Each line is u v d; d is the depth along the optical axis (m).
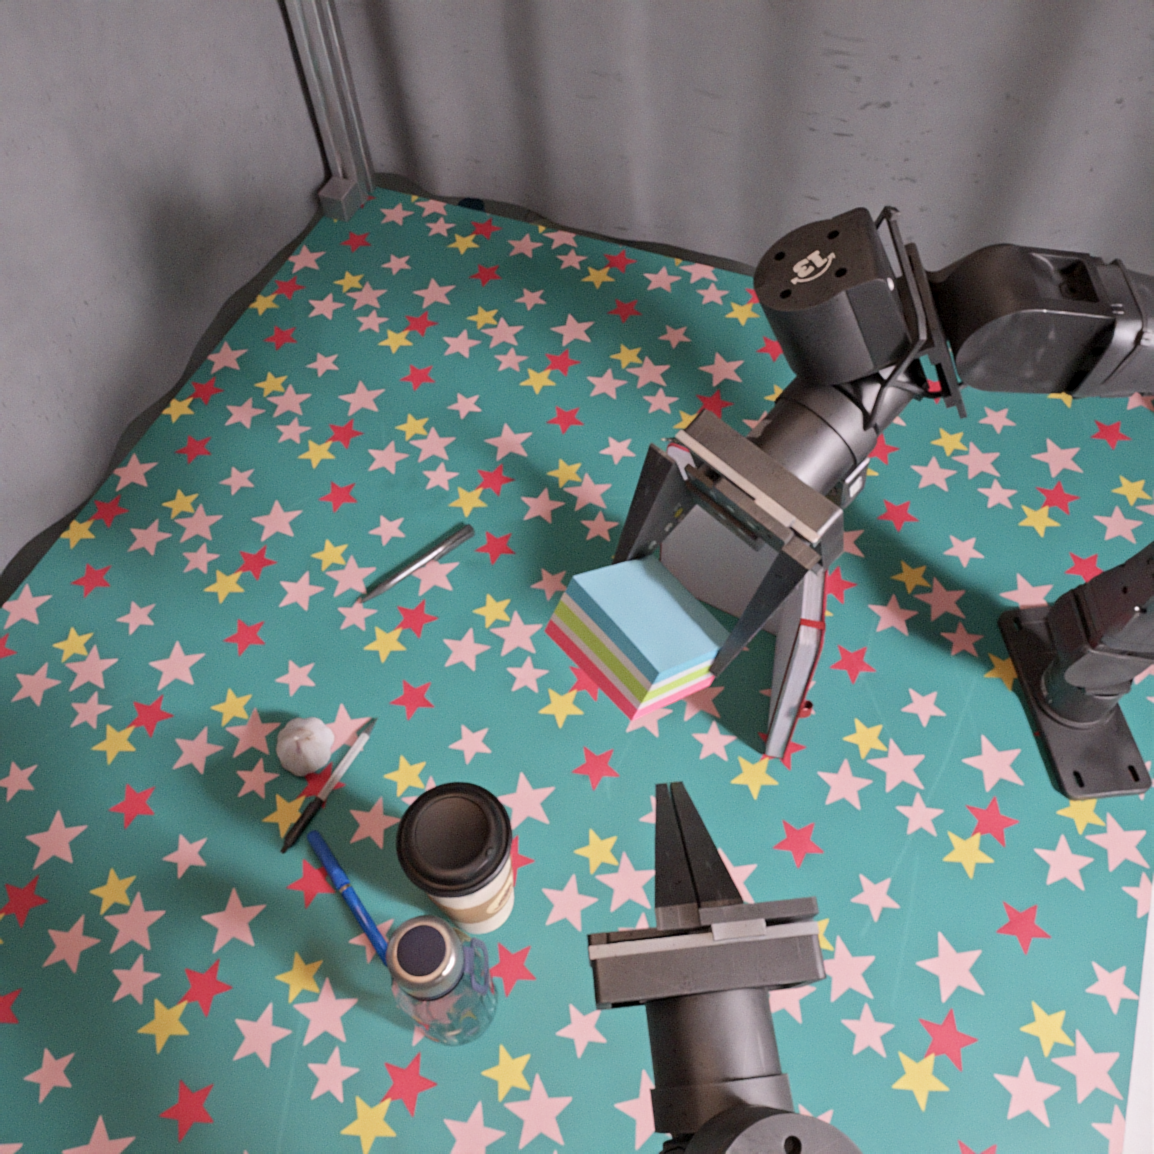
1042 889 0.843
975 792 0.889
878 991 0.805
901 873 0.854
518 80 1.192
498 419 1.146
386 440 1.135
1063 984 0.803
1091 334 0.529
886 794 0.892
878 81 1.014
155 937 0.851
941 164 1.076
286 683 0.975
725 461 0.563
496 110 1.242
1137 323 0.521
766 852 0.868
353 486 1.102
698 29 1.058
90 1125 0.777
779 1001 0.804
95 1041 0.809
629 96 1.143
